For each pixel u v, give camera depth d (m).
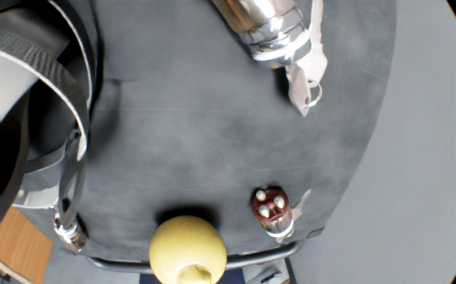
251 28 0.062
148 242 0.206
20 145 0.085
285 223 0.145
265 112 0.114
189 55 0.089
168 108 0.106
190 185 0.147
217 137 0.122
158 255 0.117
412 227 0.114
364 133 0.133
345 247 0.249
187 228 0.131
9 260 0.385
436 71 0.073
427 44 0.072
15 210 0.541
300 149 0.135
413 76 0.105
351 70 0.098
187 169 0.136
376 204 0.184
